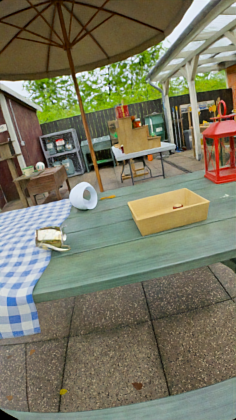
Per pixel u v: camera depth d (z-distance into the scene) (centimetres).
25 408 76.6
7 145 241.5
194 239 52.5
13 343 114.3
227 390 41.6
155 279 146.3
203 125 468.7
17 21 167.3
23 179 244.5
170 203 72.7
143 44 244.4
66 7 179.0
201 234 54.0
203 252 46.9
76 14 192.8
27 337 117.5
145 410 41.6
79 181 528.6
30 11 163.9
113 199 96.2
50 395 83.4
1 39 179.5
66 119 624.3
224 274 136.2
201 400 41.1
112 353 100.4
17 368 98.2
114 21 205.9
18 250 66.1
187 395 43.0
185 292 129.5
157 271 45.6
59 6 166.2
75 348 106.5
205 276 138.6
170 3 161.5
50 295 45.1
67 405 78.3
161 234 59.0
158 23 203.9
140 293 136.7
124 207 83.7
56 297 45.5
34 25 188.2
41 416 41.9
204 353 90.7
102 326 117.6
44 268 53.4
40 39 212.8
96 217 79.6
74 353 103.7
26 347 111.1
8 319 44.3
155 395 77.8
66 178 394.8
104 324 118.7
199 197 62.7
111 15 191.5
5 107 395.6
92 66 285.2
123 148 262.1
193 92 417.7
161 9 173.6
